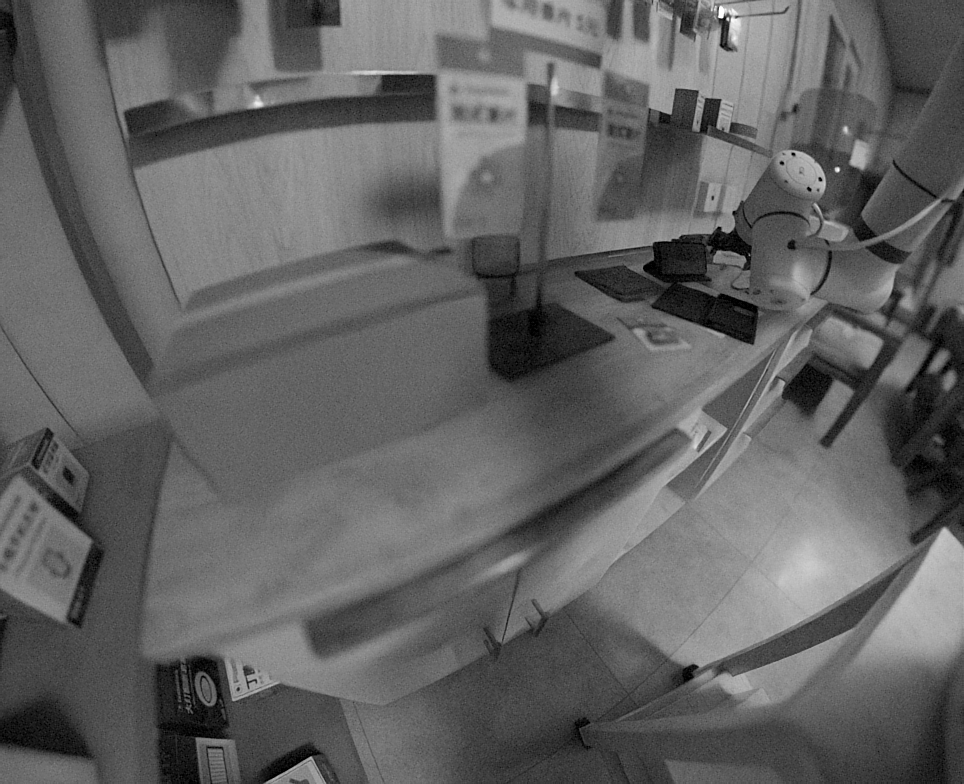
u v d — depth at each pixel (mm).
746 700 357
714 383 357
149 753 125
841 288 369
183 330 221
